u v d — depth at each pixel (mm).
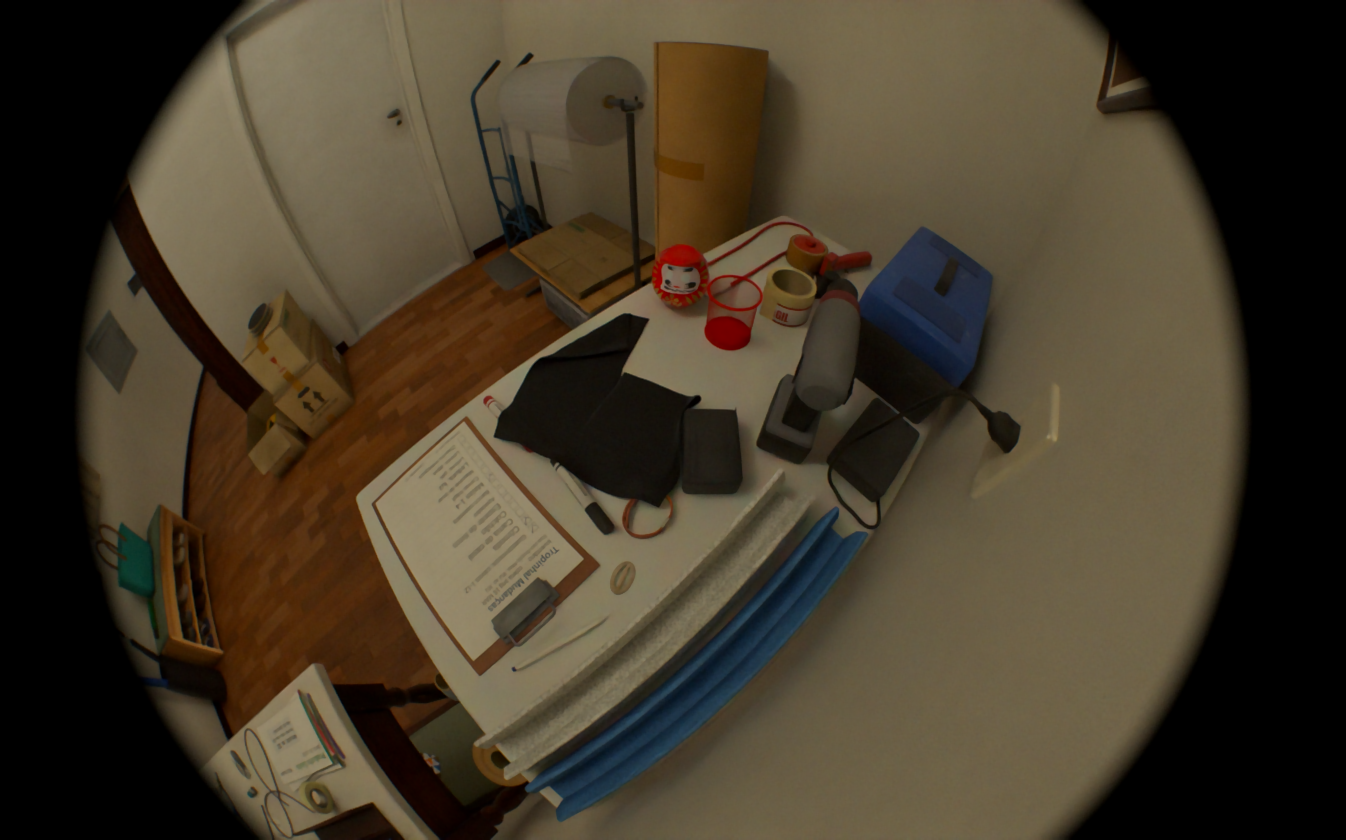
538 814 372
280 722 178
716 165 745
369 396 1484
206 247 590
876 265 846
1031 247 462
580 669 319
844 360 331
